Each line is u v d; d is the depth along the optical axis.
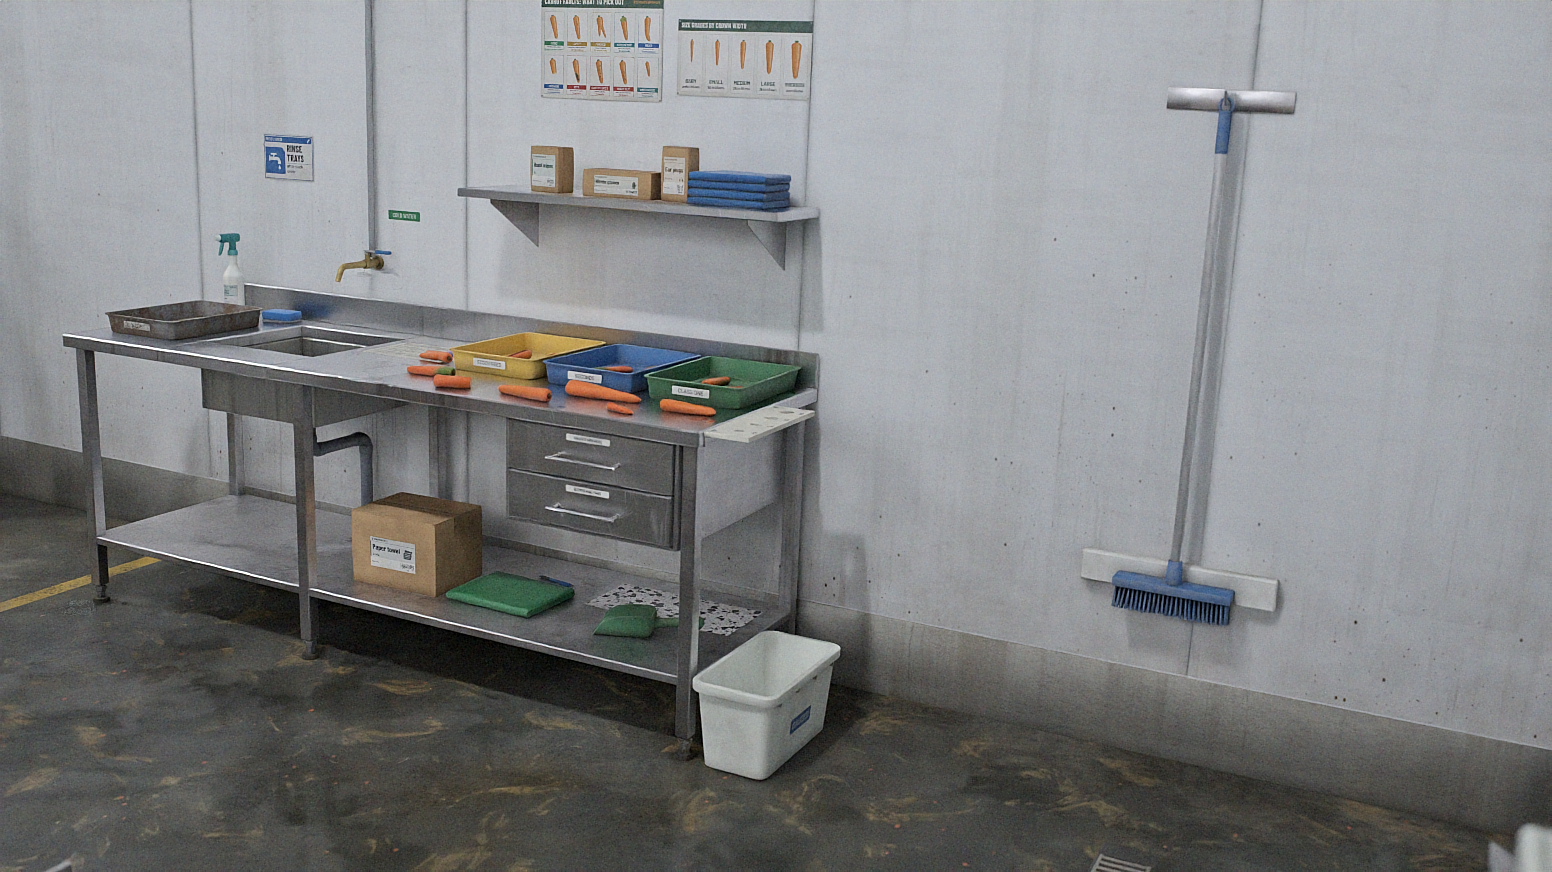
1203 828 3.475
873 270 3.960
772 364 4.101
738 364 4.145
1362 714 3.598
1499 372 3.321
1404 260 3.367
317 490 5.027
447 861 3.177
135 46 5.024
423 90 4.514
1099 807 3.560
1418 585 3.486
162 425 5.313
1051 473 3.843
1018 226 3.759
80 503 5.595
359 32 4.582
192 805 3.367
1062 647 3.920
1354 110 3.354
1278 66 3.409
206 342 4.386
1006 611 3.973
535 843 3.272
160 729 3.752
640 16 4.128
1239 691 3.725
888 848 3.320
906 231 3.897
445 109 4.490
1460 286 3.324
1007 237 3.777
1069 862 3.291
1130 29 3.543
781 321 4.113
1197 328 3.537
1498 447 3.351
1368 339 3.434
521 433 3.733
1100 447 3.771
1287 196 3.455
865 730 3.946
